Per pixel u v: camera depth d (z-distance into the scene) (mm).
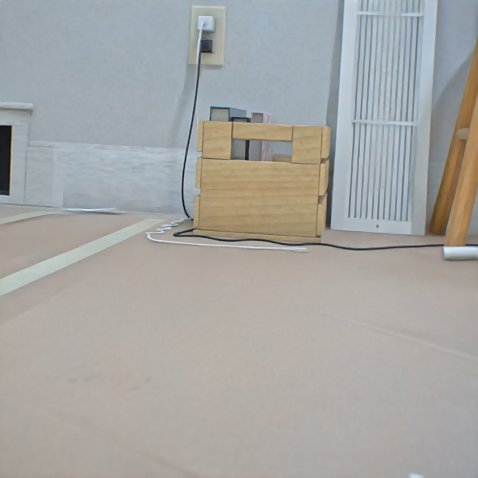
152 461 528
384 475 524
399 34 1851
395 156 1791
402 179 1854
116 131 1954
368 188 1865
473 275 1299
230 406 638
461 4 1829
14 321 867
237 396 663
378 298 1082
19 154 1970
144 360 749
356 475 522
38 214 1808
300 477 515
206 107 1921
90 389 662
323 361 775
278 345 824
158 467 519
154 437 568
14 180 1976
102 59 1948
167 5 1919
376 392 690
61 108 1969
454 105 1844
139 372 713
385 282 1200
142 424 591
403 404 663
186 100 1926
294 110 1894
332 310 996
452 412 650
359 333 889
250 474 515
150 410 621
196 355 774
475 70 1724
